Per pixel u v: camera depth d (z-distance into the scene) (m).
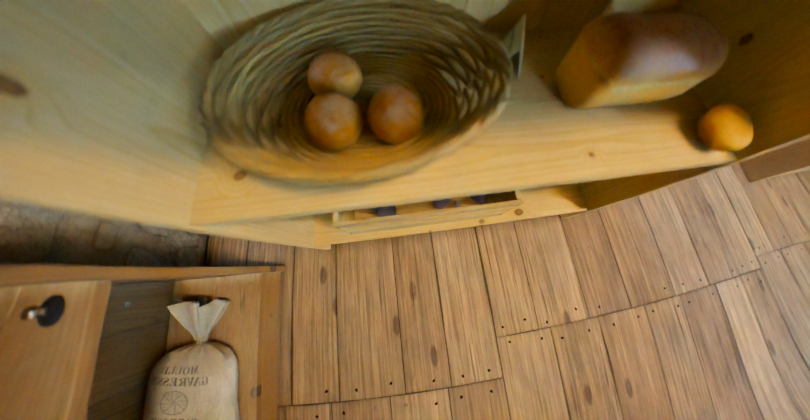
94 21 0.173
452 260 0.749
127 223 0.519
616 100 0.289
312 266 0.740
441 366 0.643
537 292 0.714
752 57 0.265
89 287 0.253
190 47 0.286
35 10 0.136
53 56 0.146
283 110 0.315
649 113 0.329
